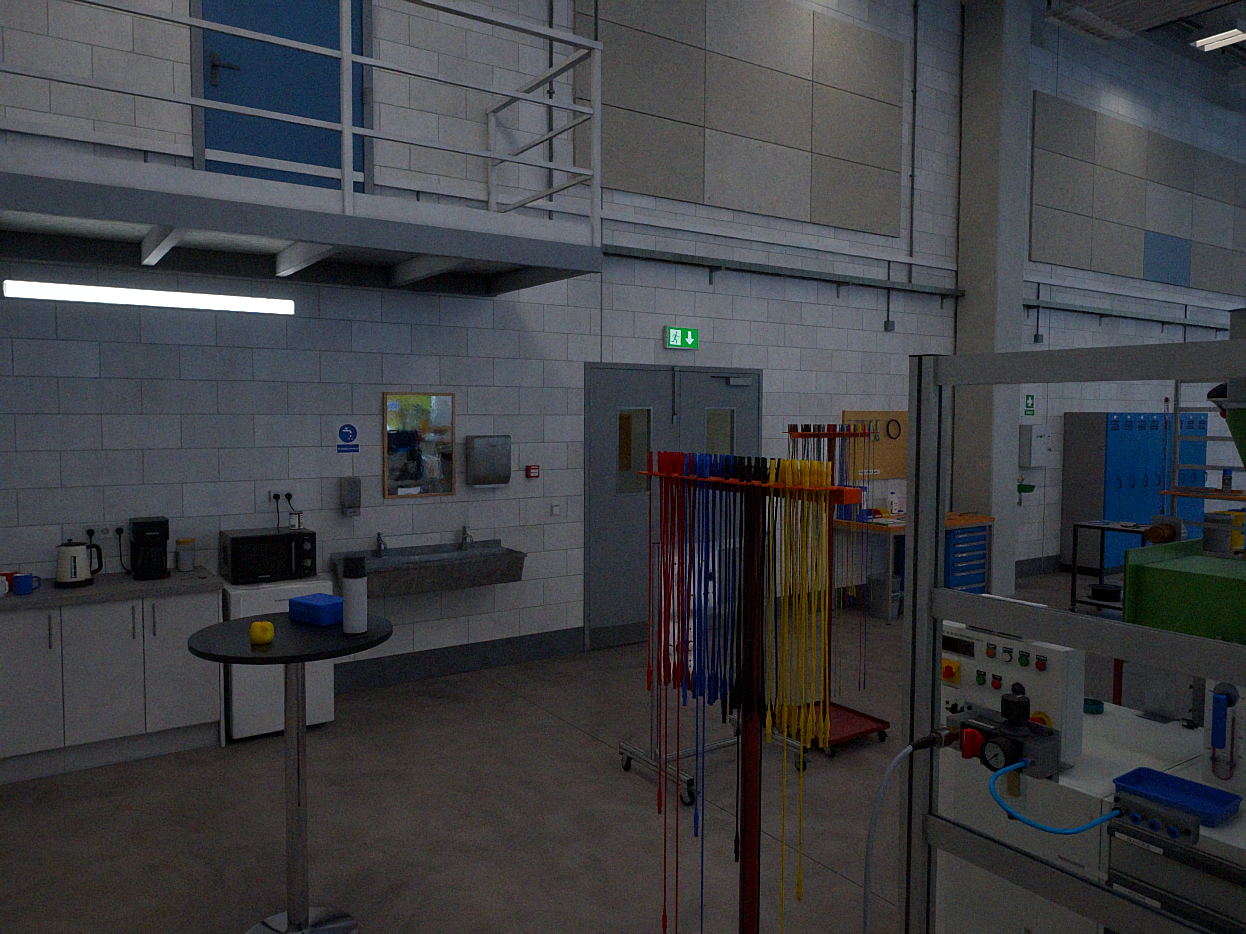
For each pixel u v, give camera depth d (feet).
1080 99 33.809
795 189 25.714
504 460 20.604
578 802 13.894
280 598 16.442
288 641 9.591
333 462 18.863
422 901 11.068
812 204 26.118
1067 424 34.094
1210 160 39.510
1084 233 34.183
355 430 19.079
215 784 14.497
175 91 16.889
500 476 20.570
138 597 15.119
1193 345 3.246
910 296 28.906
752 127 24.705
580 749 16.076
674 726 17.276
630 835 12.820
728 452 29.772
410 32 19.349
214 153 17.193
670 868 11.898
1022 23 28.881
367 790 14.296
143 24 16.545
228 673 16.271
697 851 12.362
